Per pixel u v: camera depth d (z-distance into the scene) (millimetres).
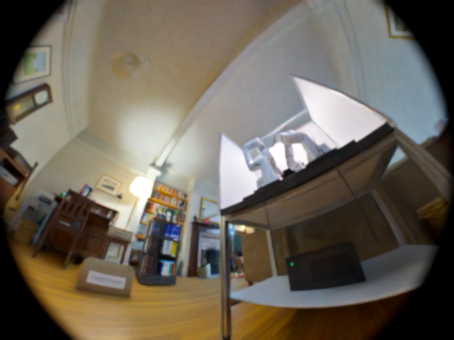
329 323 236
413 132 556
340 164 373
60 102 935
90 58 992
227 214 717
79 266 692
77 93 1195
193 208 2879
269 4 799
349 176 482
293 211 819
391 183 506
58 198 838
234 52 1330
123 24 820
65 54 577
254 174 1669
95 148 1937
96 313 234
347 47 810
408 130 620
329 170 400
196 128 2351
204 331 341
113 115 1914
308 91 895
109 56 1100
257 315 489
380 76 659
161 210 2453
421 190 296
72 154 1537
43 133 831
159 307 530
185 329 341
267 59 1394
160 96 1790
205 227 2718
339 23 626
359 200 680
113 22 751
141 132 2322
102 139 2202
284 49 1250
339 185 551
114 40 948
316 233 849
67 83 865
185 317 463
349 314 228
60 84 777
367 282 202
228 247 637
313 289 344
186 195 3182
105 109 1777
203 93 1721
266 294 432
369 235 512
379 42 409
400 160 512
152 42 1121
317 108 960
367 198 633
